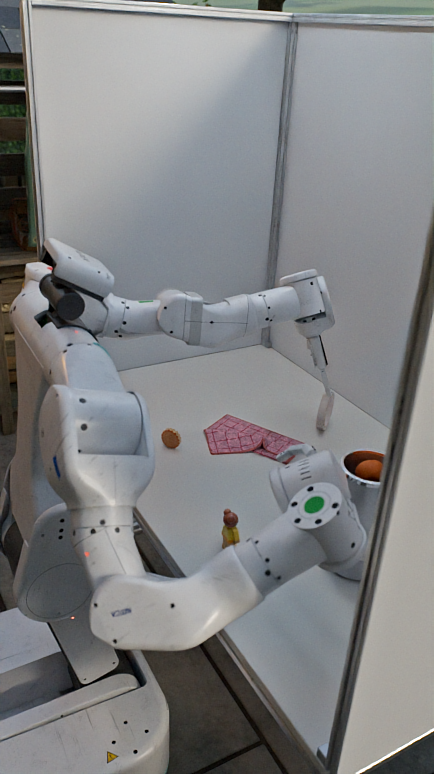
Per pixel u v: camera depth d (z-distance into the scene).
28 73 1.530
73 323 1.108
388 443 0.704
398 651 0.860
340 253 1.829
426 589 0.828
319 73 1.765
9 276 3.268
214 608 0.869
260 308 1.440
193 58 1.721
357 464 1.285
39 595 1.247
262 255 2.087
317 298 1.464
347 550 0.901
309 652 1.130
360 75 1.640
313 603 1.228
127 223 1.824
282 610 1.209
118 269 1.868
